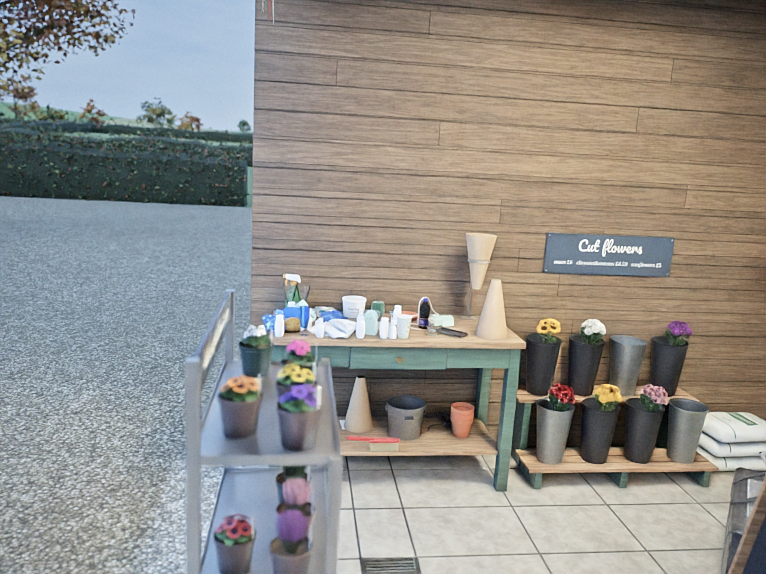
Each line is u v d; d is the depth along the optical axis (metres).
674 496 3.485
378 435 3.526
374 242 3.600
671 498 3.462
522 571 2.770
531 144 3.595
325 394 2.048
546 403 3.613
